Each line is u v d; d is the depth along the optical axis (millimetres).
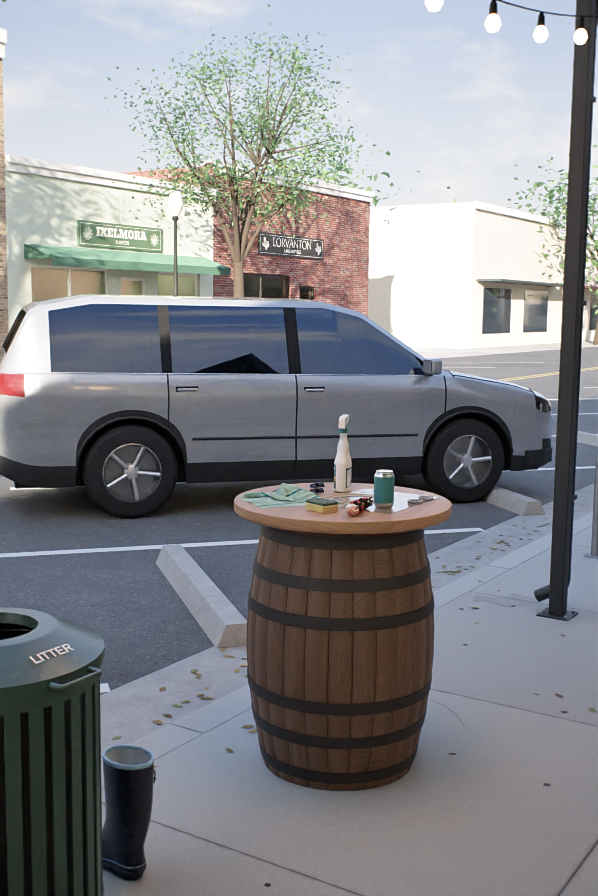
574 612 5483
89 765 2402
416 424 8365
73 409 7554
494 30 3973
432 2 3537
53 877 2330
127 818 2832
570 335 5242
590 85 5111
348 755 3389
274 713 3446
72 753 2335
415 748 3583
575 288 5204
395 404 8274
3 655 2268
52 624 2451
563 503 5351
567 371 5269
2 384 7517
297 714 3385
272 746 3506
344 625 3301
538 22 4382
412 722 3479
